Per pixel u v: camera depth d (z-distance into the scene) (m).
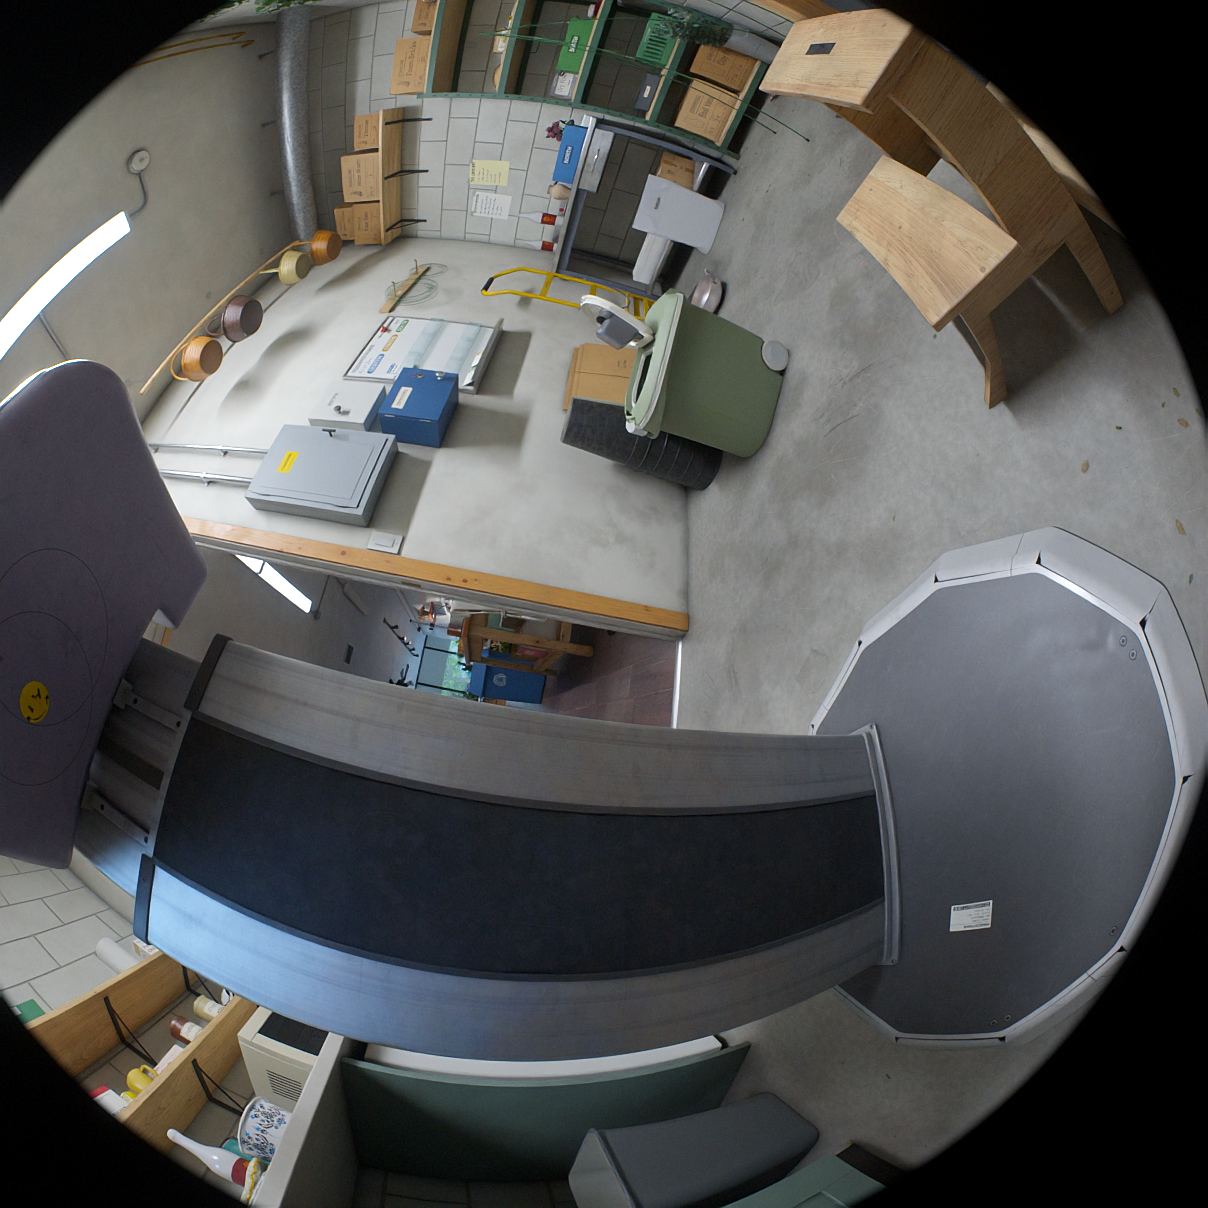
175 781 0.170
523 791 0.242
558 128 1.130
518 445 1.497
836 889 0.220
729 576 1.153
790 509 0.888
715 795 0.264
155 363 1.107
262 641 3.110
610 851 0.227
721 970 0.177
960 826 0.177
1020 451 0.254
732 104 0.693
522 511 1.401
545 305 1.900
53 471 0.092
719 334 0.878
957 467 0.391
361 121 0.902
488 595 1.278
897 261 0.260
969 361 0.318
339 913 0.163
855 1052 0.180
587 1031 0.143
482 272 1.952
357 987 0.135
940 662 0.260
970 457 0.360
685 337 0.885
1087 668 0.088
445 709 0.264
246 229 1.185
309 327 1.557
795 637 0.805
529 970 0.168
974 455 0.351
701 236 1.416
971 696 0.213
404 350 1.565
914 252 0.222
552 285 2.008
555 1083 0.331
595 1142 0.201
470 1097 0.287
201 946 0.109
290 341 1.504
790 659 0.807
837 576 0.697
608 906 0.203
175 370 1.286
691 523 1.489
